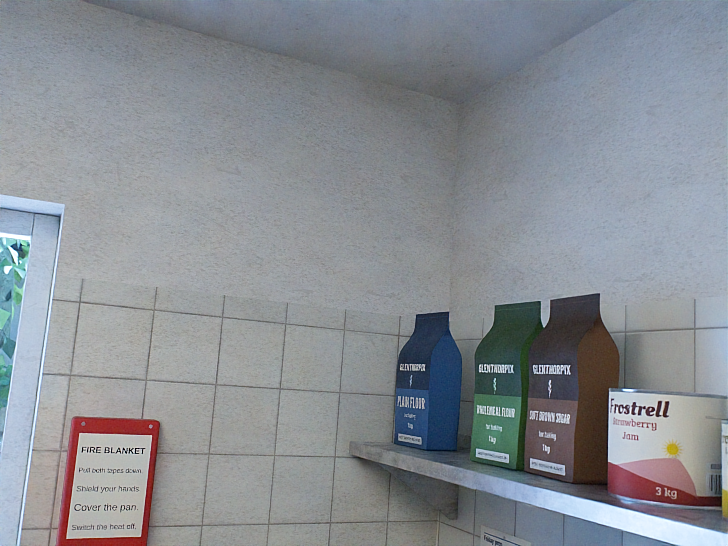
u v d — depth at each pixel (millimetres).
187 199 1602
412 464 1402
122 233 1533
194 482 1539
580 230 1457
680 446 950
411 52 1679
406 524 1747
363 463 1714
